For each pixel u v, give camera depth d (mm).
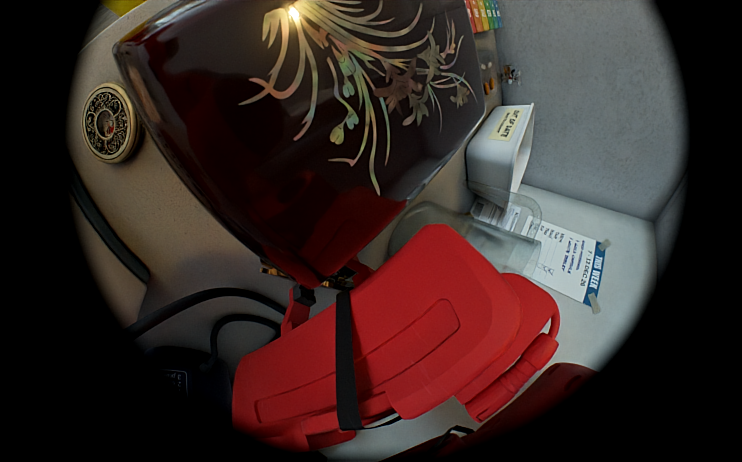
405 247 91
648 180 118
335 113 52
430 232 89
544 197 354
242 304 100
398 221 201
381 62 59
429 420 82
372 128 62
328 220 58
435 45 74
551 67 243
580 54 183
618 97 149
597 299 112
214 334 72
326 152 53
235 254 97
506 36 285
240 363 53
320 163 52
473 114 110
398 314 61
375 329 59
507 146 216
